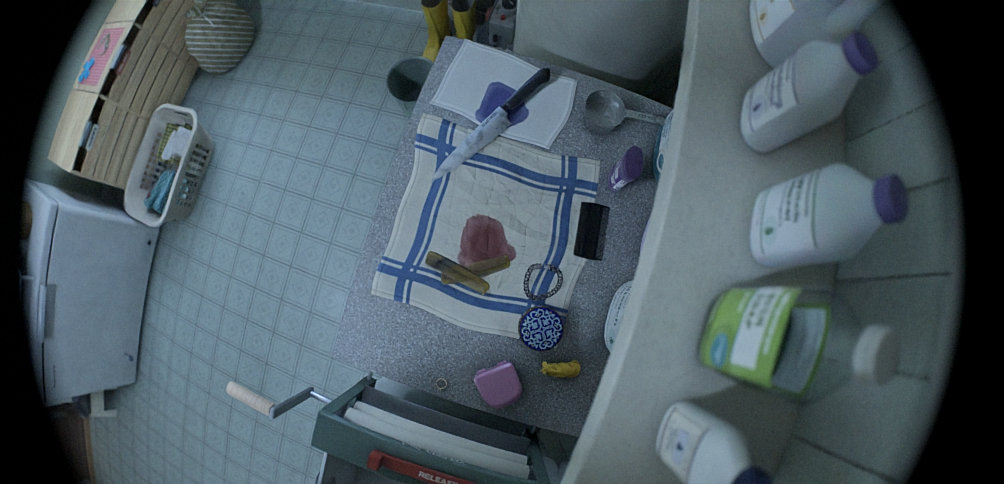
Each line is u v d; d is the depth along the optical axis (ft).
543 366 2.551
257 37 5.924
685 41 1.361
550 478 2.759
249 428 5.487
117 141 4.442
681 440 0.997
